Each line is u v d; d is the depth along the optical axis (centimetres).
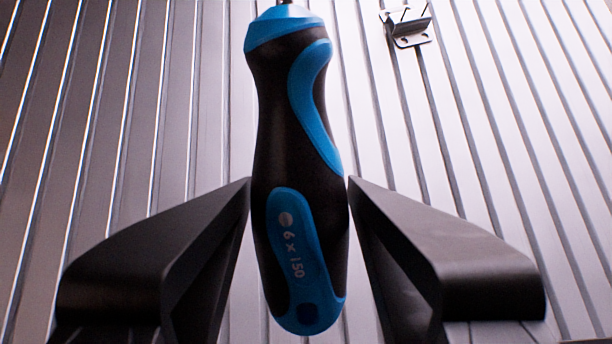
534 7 63.7
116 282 7.1
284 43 11.0
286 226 12.1
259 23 11.3
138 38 54.4
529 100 55.0
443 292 7.0
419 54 57.5
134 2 55.7
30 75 48.8
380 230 10.6
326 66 12.0
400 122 51.2
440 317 7.1
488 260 7.4
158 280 7.1
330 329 39.2
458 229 8.9
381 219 10.5
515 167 49.9
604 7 65.4
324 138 12.2
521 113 53.8
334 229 12.6
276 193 12.0
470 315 7.1
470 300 7.0
